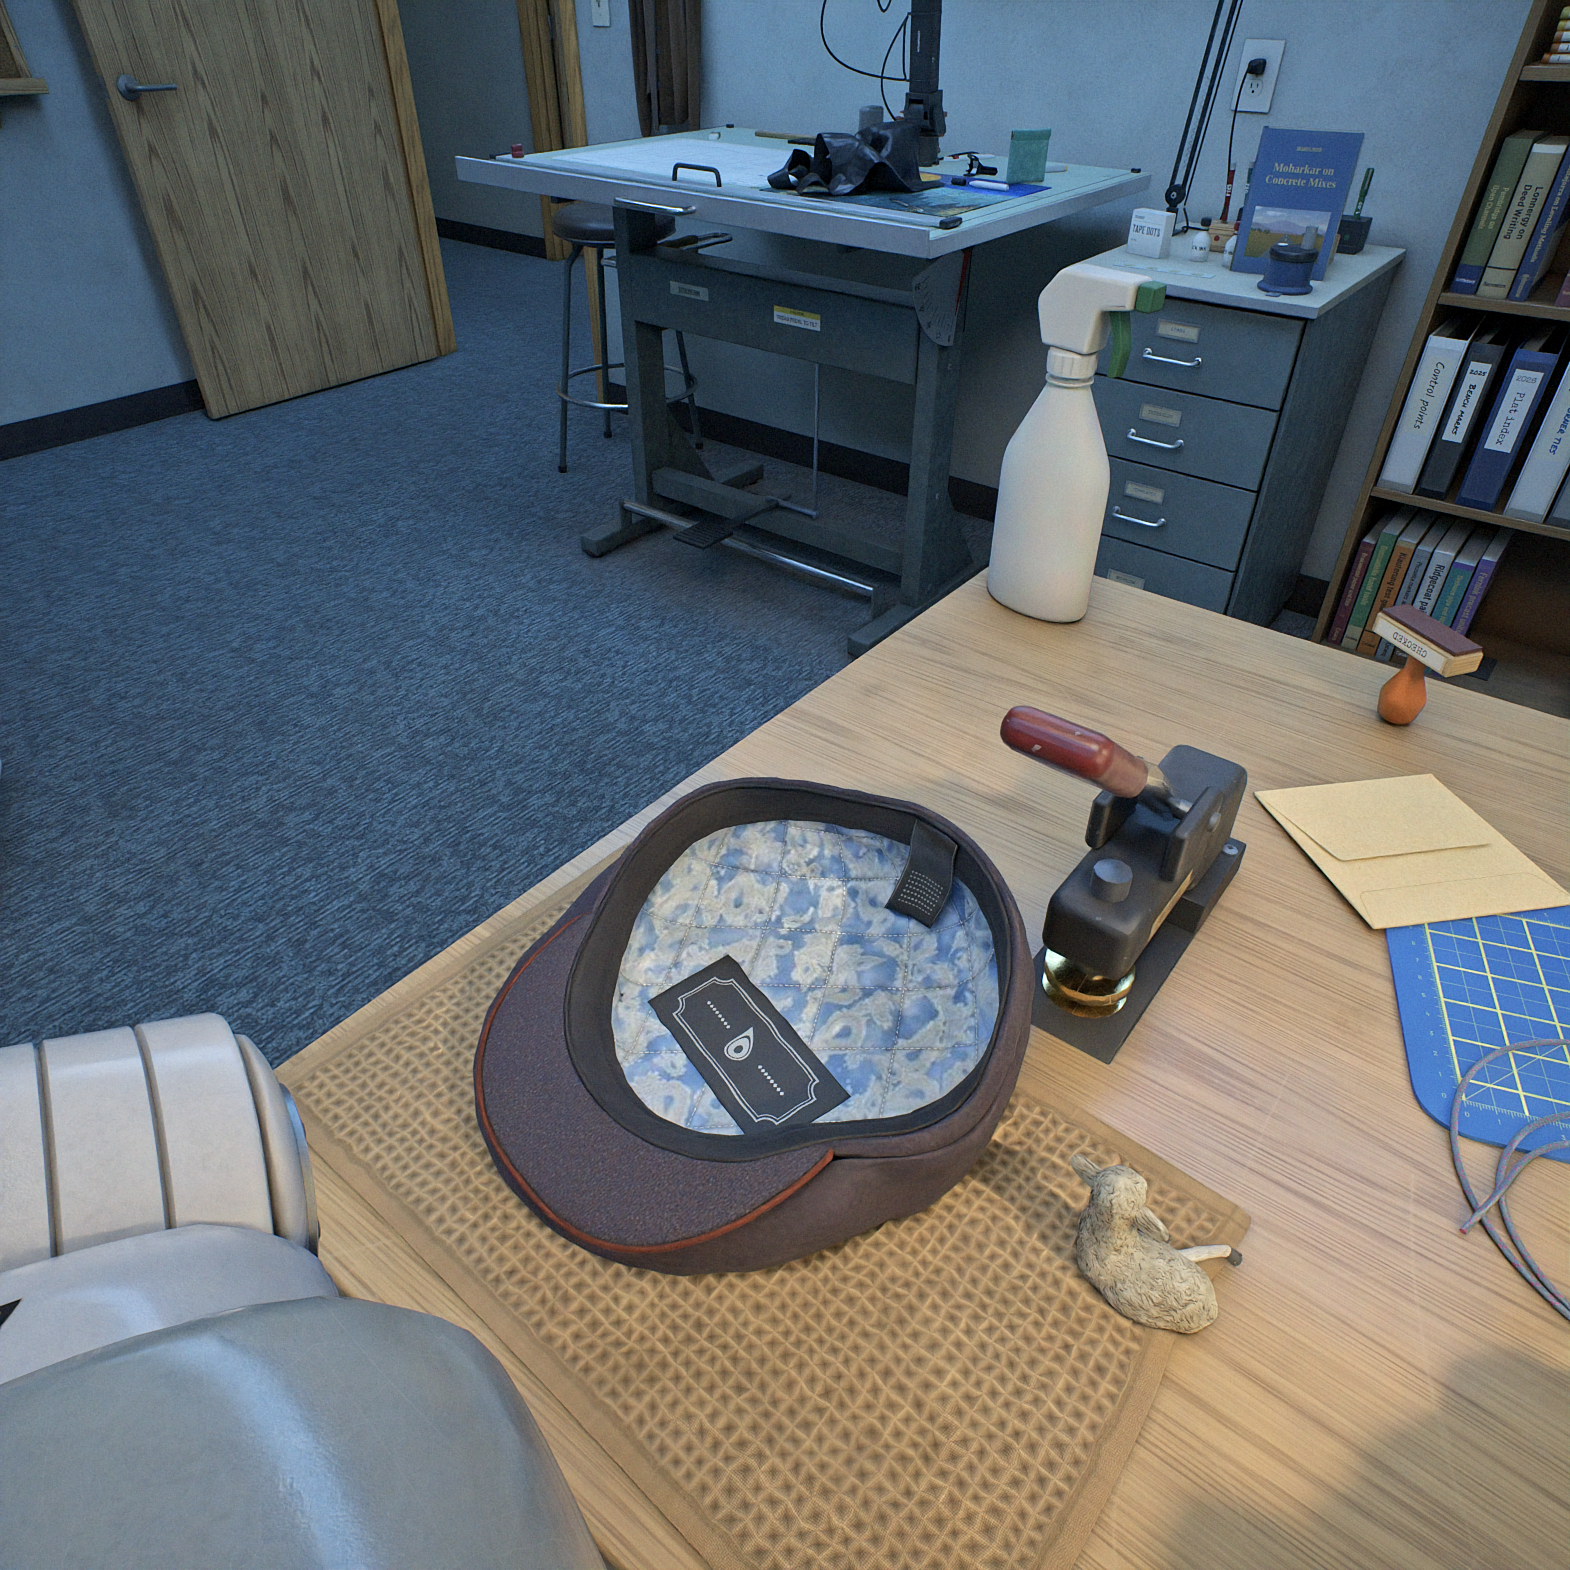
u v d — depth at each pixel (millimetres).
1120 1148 478
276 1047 1645
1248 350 1996
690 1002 527
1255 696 777
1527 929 589
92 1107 182
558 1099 457
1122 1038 525
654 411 2926
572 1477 376
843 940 546
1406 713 733
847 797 521
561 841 2031
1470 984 556
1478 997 550
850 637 2526
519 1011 494
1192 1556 359
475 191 5969
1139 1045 527
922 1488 372
